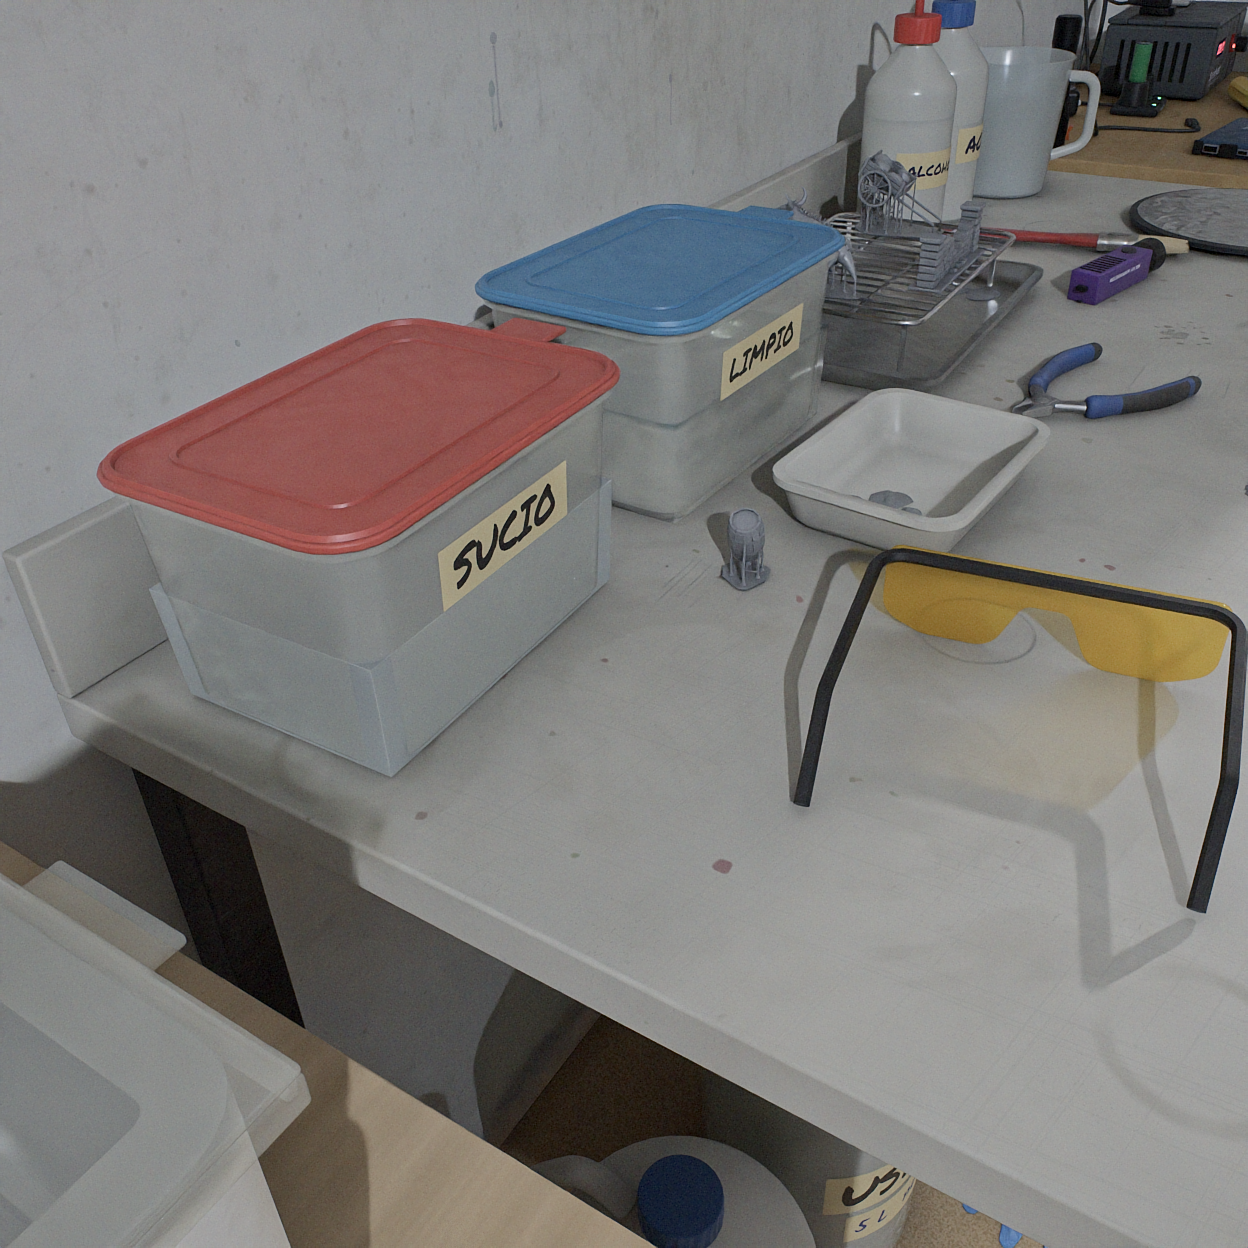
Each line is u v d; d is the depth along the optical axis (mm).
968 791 427
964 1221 926
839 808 422
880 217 904
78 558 472
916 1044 339
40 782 518
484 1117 995
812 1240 707
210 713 479
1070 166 1222
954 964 363
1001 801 422
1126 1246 295
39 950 218
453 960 874
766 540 583
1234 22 1472
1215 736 449
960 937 371
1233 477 624
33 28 423
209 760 454
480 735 462
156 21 463
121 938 381
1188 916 376
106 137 459
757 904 385
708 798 428
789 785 433
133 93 463
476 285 587
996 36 1322
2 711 492
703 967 364
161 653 516
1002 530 584
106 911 391
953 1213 932
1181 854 398
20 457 466
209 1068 196
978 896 385
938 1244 912
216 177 506
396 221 606
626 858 404
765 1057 341
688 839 411
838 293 752
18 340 452
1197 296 860
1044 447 660
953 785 430
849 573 555
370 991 791
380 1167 313
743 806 424
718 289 570
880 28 1048
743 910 383
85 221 461
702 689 483
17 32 419
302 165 544
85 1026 204
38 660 500
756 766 442
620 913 384
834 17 965
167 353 511
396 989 818
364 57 557
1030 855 400
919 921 377
